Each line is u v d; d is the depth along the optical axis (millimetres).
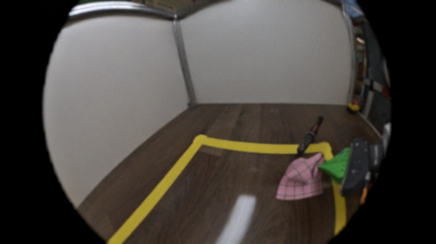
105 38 160
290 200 109
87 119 146
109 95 248
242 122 442
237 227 91
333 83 309
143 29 332
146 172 238
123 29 227
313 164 118
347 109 236
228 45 510
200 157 297
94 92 177
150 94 456
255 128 383
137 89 382
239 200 152
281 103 532
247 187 179
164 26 454
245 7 352
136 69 362
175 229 85
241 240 60
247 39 452
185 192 184
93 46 119
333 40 195
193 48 597
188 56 640
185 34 564
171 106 600
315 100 418
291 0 210
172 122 565
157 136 444
